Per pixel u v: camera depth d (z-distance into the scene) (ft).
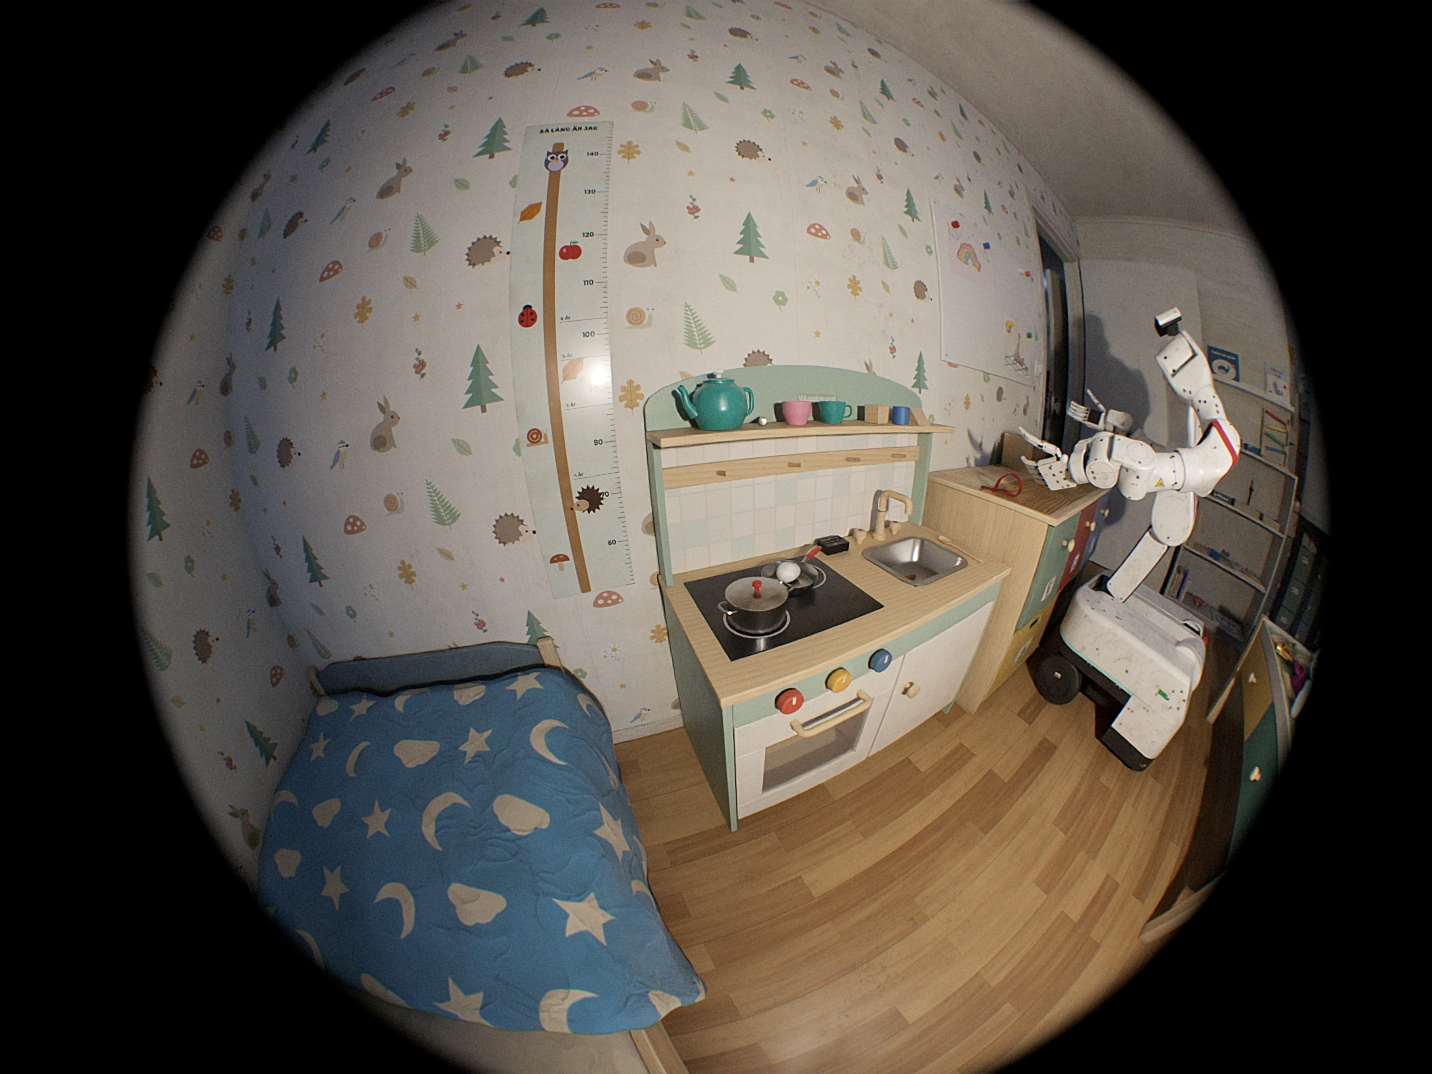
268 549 1.096
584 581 2.289
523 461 1.888
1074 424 5.296
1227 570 1.971
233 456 0.732
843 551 2.672
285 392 0.937
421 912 0.472
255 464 0.901
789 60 1.216
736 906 1.495
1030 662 3.254
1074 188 2.415
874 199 2.049
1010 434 3.457
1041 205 2.785
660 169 1.501
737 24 0.881
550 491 2.013
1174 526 1.461
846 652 1.633
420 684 1.889
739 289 2.014
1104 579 2.685
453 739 1.458
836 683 1.621
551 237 1.467
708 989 0.886
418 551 1.749
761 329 2.169
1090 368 4.439
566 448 1.970
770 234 1.929
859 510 2.902
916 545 2.820
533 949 0.534
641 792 2.395
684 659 2.173
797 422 2.091
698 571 2.466
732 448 2.284
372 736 1.247
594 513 2.170
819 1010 0.673
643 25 0.727
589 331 1.783
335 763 0.932
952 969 0.690
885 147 1.851
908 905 1.294
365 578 1.601
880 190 2.028
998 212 2.554
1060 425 6.321
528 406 1.795
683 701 2.690
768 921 1.373
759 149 1.620
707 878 1.707
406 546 1.701
